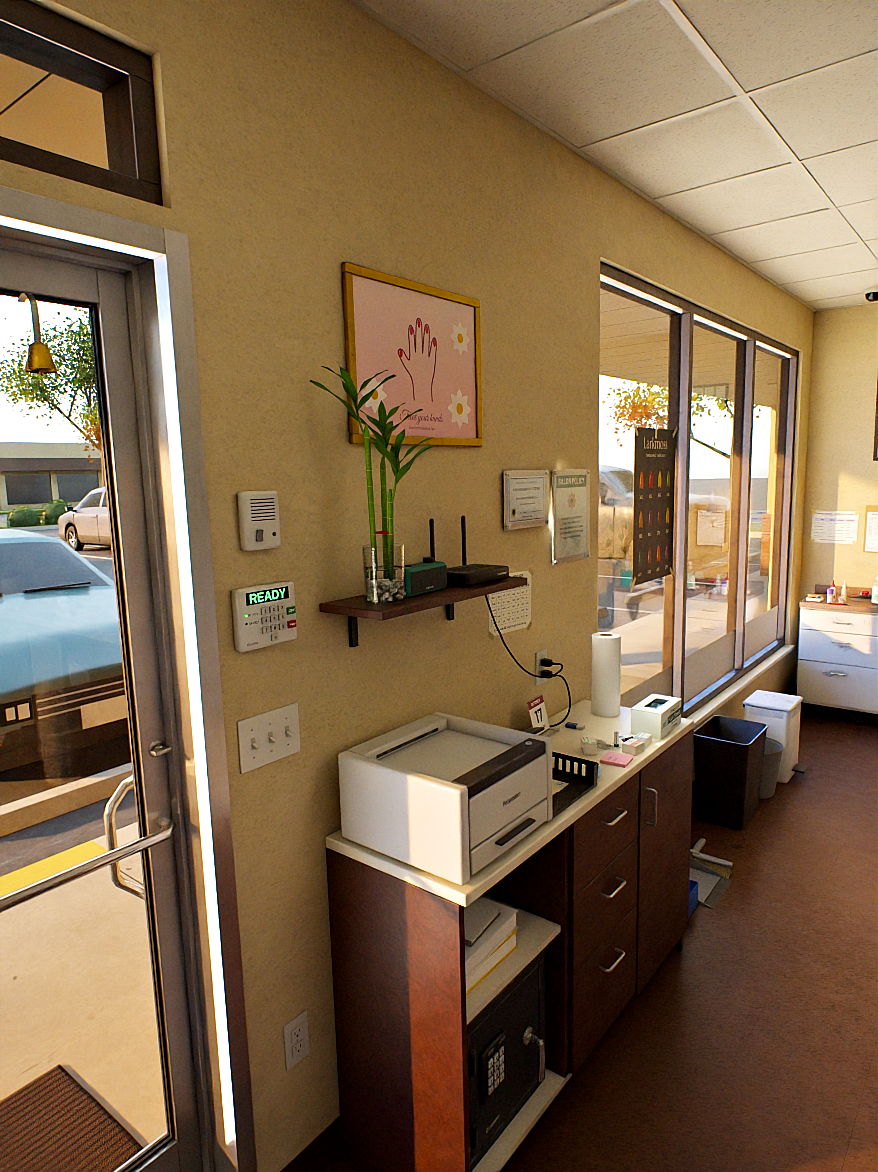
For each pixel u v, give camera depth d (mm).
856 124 2270
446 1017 1568
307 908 1721
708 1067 2106
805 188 2789
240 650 1491
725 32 1771
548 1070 1977
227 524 1469
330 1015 1809
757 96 2084
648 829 2232
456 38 1765
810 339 4989
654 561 3358
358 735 1811
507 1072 1792
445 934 1535
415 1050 1645
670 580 3580
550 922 1902
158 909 1545
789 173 2638
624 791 2078
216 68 1374
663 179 2660
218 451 1440
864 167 2599
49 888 1297
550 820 1794
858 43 1831
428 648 2001
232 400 1456
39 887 1285
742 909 2853
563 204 2372
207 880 1519
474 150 1993
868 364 4848
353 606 1622
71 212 1182
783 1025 2257
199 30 1341
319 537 1662
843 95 2090
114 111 1318
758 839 3385
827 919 2776
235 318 1447
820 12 1702
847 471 5009
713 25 1742
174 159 1322
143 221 1286
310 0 1530
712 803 3521
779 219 3126
